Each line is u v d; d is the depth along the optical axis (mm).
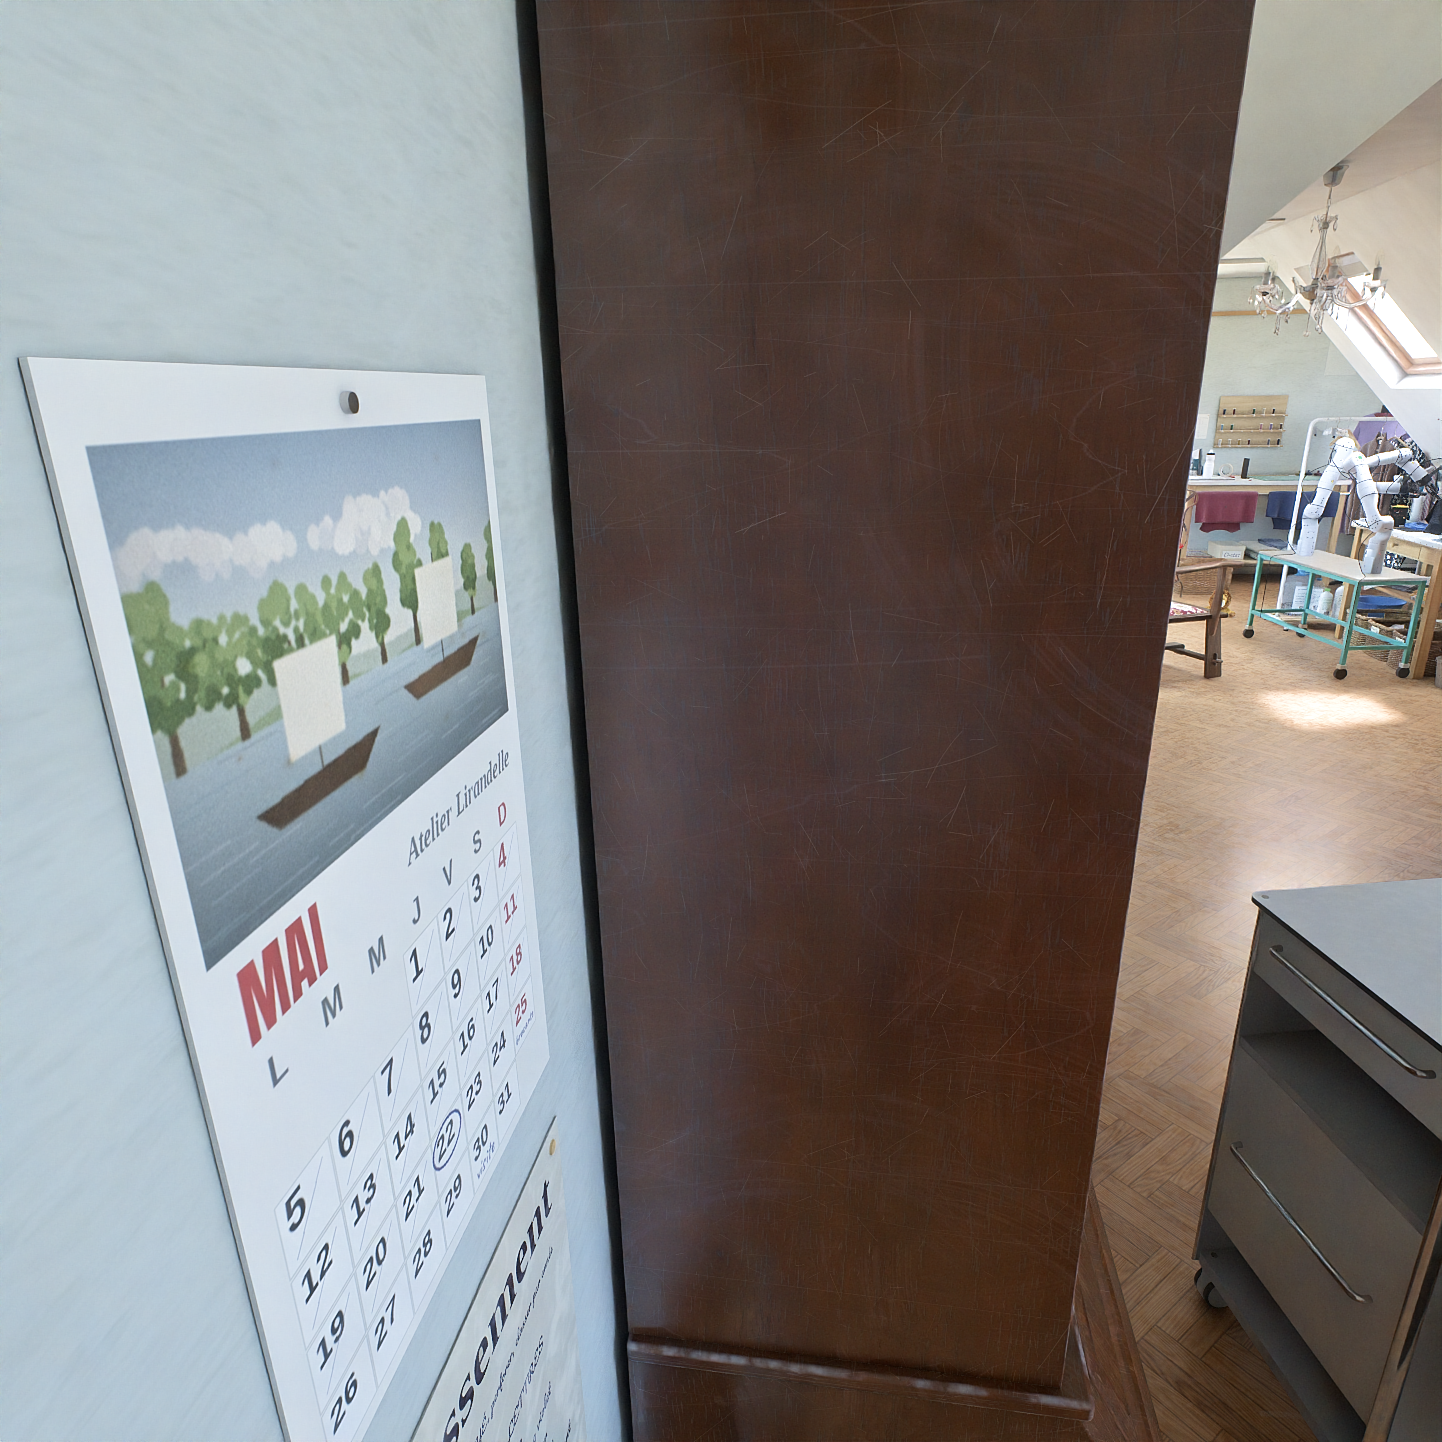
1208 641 5685
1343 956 1397
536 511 492
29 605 197
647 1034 623
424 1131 381
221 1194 263
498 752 445
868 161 440
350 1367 330
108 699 216
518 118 450
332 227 301
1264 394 8395
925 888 558
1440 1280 1294
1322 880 3386
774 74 434
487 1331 458
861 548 499
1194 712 5151
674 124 446
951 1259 647
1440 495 5677
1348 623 5569
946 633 507
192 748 242
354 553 315
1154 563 480
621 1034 626
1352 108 2170
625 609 529
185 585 238
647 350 482
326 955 307
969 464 477
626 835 576
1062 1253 632
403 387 344
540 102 478
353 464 313
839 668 522
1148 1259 1927
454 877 401
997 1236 635
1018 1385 675
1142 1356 1735
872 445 481
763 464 492
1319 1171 1471
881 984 584
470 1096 426
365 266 321
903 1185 633
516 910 475
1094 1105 590
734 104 440
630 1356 711
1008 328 454
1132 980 2835
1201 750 4613
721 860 572
